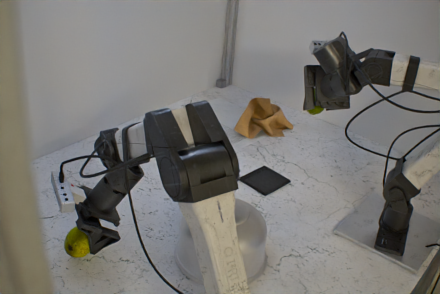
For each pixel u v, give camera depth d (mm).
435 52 1301
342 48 984
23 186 116
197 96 1736
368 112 1515
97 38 1318
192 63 1675
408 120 1431
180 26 1558
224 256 645
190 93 1729
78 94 1342
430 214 1203
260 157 1398
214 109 1651
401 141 1471
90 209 896
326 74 1105
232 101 1719
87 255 998
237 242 659
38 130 1278
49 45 1204
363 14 1408
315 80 1107
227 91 1793
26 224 121
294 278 983
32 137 1271
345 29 1466
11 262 123
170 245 1048
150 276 962
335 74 1036
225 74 1823
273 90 1733
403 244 1063
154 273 970
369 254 1059
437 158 987
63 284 919
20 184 115
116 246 1031
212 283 657
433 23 1275
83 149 1369
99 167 1294
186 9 1548
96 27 1300
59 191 860
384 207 1186
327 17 1492
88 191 943
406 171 1026
